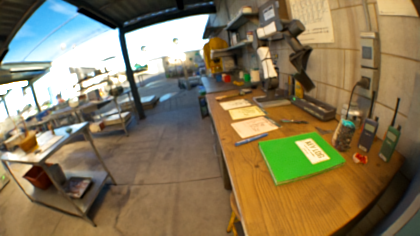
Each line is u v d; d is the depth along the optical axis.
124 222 1.029
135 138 2.701
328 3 0.379
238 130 0.613
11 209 0.681
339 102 0.521
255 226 0.229
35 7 0.777
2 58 0.925
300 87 0.687
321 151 0.341
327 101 0.614
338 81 0.503
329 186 0.243
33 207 0.936
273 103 0.791
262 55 0.787
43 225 0.748
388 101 0.221
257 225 0.229
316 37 0.568
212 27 2.297
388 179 0.135
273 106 0.782
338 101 0.527
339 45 0.429
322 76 0.617
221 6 2.316
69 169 1.881
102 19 2.026
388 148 0.176
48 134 1.139
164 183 1.509
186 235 0.901
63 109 2.884
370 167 0.211
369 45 0.235
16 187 1.190
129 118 3.187
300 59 0.516
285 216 0.227
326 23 0.455
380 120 0.270
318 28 0.526
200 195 1.282
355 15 0.265
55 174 1.131
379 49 0.209
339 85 0.501
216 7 2.714
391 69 0.180
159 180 1.557
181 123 3.010
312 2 0.478
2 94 3.069
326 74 0.581
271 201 0.274
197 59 11.890
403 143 0.143
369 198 0.144
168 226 0.994
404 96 0.137
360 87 0.336
